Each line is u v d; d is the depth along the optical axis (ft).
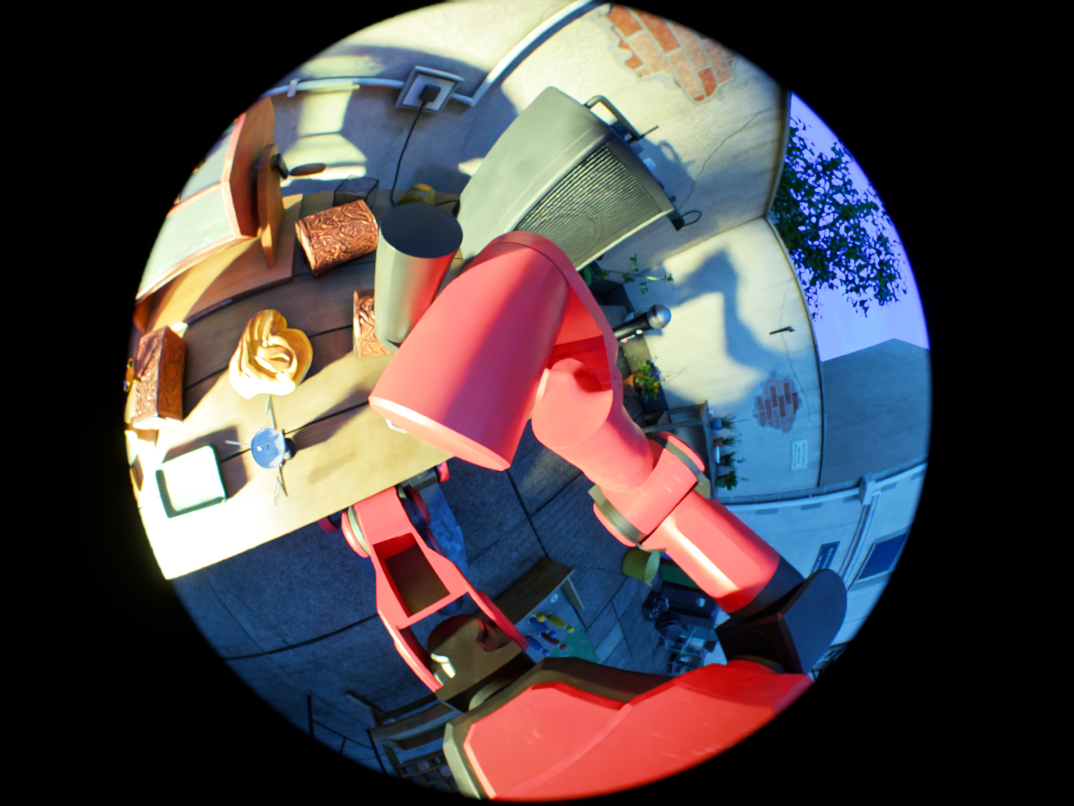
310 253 0.688
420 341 0.241
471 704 0.338
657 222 3.474
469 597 3.091
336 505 0.816
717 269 4.735
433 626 2.529
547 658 0.516
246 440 0.560
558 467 4.965
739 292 4.495
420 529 1.361
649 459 0.661
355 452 0.943
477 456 0.269
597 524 5.409
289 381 0.701
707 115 0.718
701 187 2.245
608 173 0.800
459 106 0.785
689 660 8.116
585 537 5.057
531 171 0.849
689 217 3.320
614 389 0.479
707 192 2.371
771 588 0.286
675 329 6.417
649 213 1.174
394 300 0.290
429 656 0.600
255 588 0.938
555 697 0.280
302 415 0.796
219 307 0.435
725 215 3.169
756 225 3.228
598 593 4.968
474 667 0.497
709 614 5.682
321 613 1.534
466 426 0.217
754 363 4.777
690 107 0.696
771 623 0.189
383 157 0.997
